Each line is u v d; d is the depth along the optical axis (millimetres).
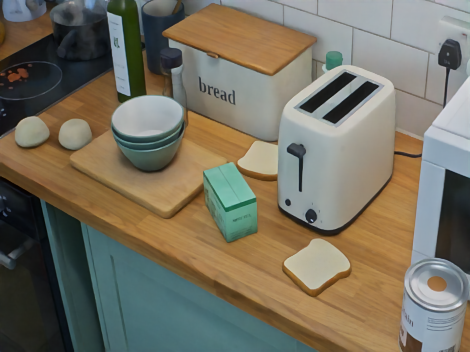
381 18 1555
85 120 1593
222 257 1281
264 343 1294
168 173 1431
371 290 1246
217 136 1582
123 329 1524
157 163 1405
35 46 1839
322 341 1163
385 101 1365
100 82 1728
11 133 1532
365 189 1383
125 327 1527
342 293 1235
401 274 1284
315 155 1270
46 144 1509
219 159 1482
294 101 1328
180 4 1770
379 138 1375
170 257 1278
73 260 1589
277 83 1514
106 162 1444
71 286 1604
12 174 1445
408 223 1397
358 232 1365
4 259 1502
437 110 1584
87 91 1691
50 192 1396
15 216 1510
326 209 1314
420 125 1624
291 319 1181
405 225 1392
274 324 1208
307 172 1296
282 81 1529
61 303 1631
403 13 1522
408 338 1106
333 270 1258
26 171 1430
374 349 1143
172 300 1386
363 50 1614
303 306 1204
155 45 1731
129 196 1381
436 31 1502
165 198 1368
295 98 1337
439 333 1074
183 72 1610
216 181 1329
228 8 1708
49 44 1852
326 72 1503
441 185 1148
